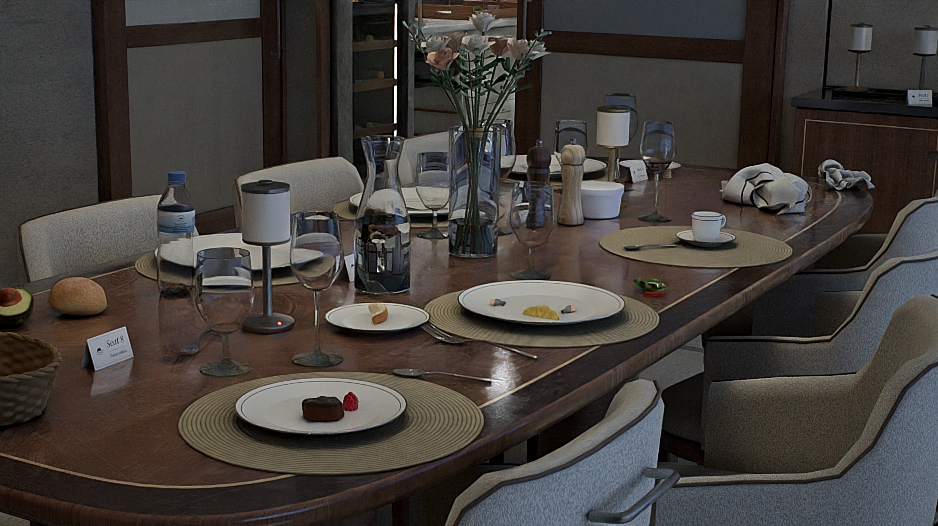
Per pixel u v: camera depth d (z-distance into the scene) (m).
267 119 5.947
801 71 4.935
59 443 1.673
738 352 2.590
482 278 2.514
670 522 1.925
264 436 1.700
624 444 1.565
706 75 5.069
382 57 6.628
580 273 2.564
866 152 4.517
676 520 1.922
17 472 1.582
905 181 4.473
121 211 2.810
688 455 2.710
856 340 2.457
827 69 4.889
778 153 5.019
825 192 3.435
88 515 1.486
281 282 2.448
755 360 2.570
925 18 4.693
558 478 1.452
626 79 5.228
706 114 5.097
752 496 1.881
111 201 2.836
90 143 5.146
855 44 4.633
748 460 2.347
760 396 2.322
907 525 1.880
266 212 2.105
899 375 1.841
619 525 1.600
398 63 6.590
